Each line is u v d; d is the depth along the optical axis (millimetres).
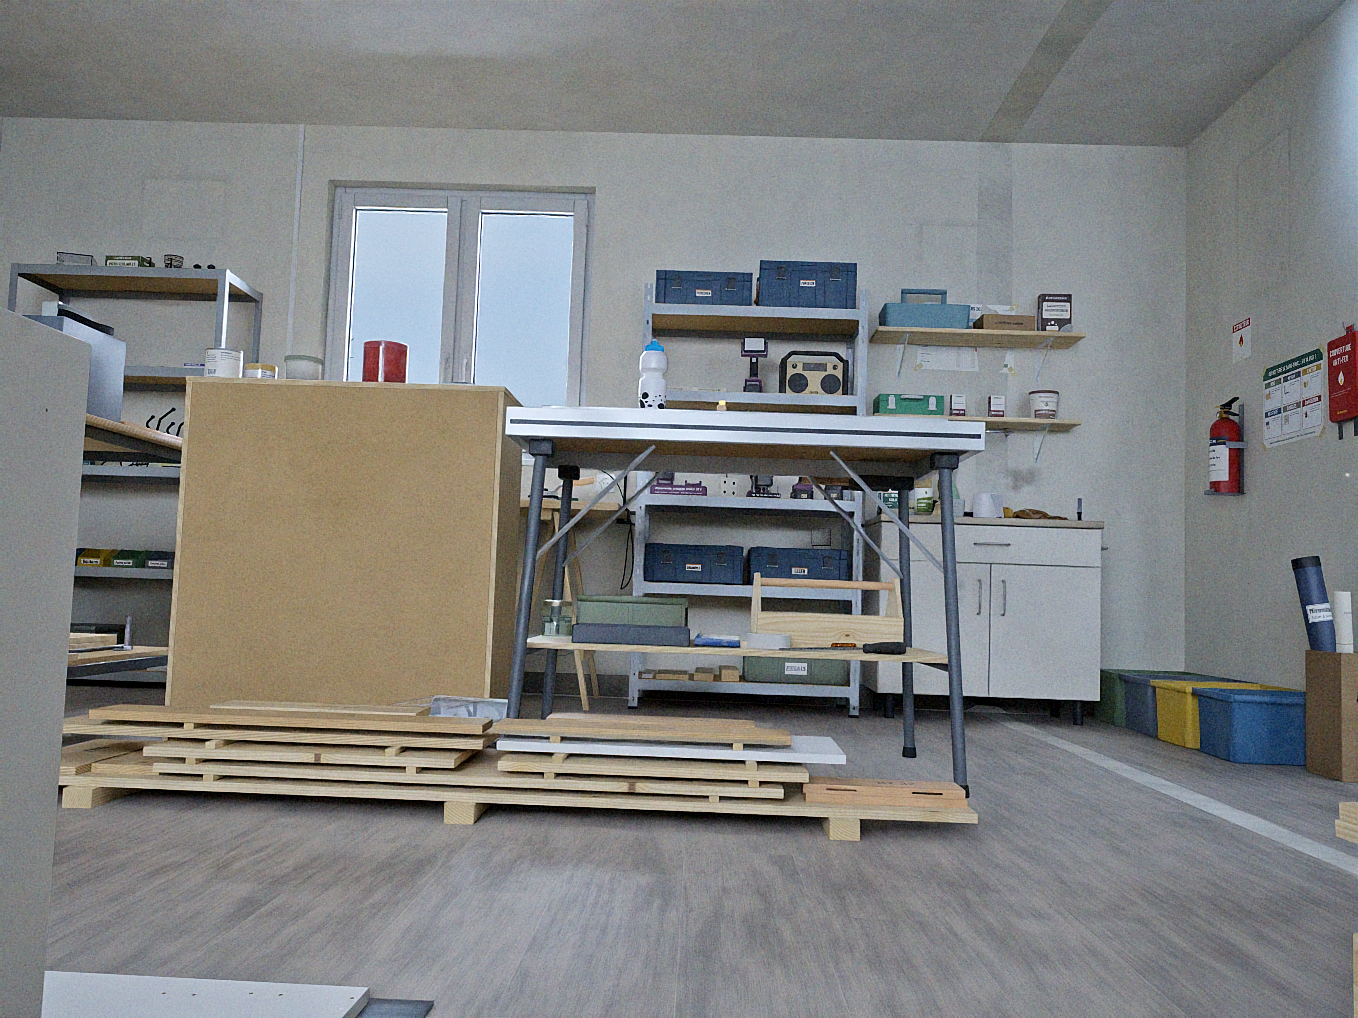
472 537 3222
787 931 1623
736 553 4703
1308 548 4014
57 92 5024
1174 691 4057
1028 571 4590
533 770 2303
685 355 5158
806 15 4125
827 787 2334
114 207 5273
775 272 4793
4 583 586
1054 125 4991
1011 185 5179
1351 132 3833
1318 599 3468
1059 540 4596
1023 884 1946
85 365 655
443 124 5221
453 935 1548
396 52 4529
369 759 2314
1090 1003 1373
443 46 4464
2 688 587
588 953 1493
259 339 5194
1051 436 5092
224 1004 1210
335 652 3207
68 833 2067
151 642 5122
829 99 4812
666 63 4539
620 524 5110
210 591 3228
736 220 5198
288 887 1759
